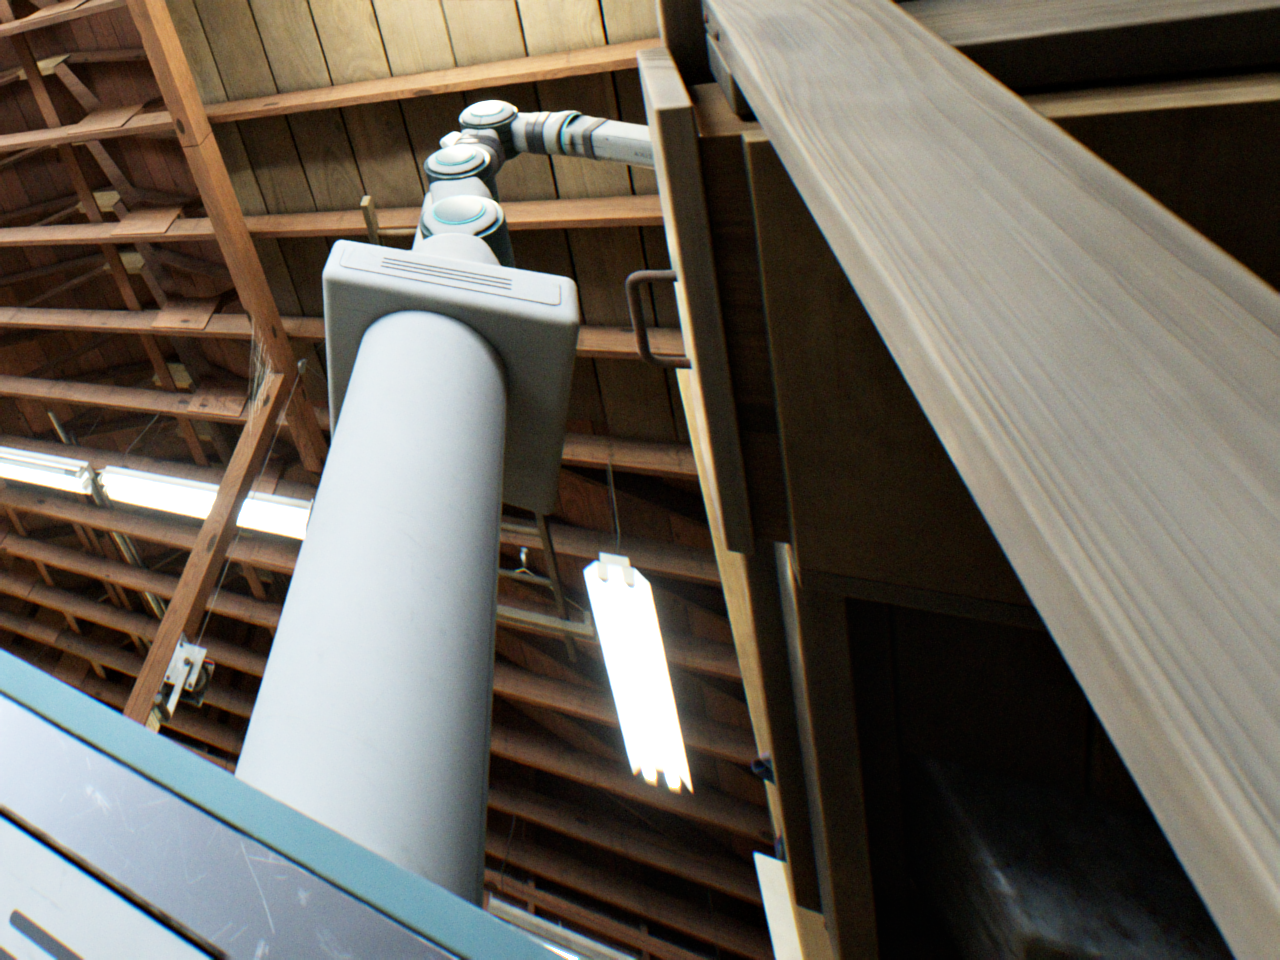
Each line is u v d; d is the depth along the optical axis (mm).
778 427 574
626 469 2870
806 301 517
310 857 322
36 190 5959
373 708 484
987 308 240
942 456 521
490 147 1232
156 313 3914
